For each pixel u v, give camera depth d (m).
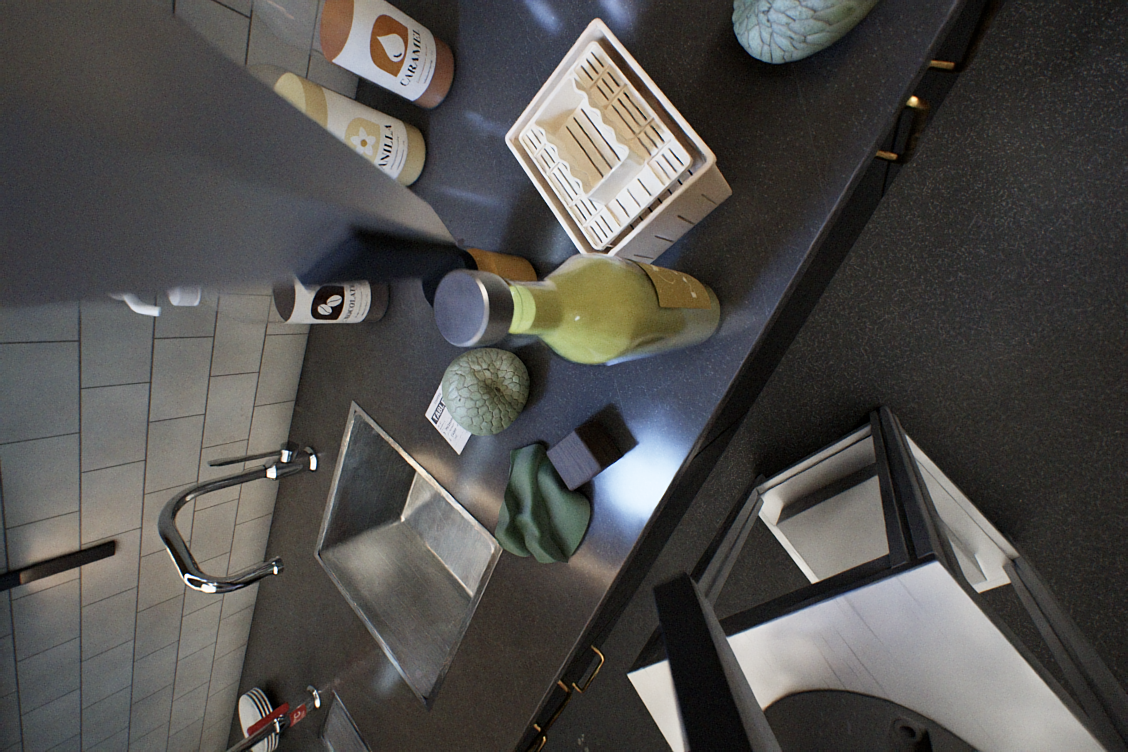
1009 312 0.938
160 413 0.705
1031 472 0.941
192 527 0.852
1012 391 0.946
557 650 0.559
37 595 0.704
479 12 0.538
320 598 0.899
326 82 0.649
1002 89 0.915
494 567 0.607
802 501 1.035
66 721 0.857
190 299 0.500
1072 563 0.919
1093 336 0.875
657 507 0.465
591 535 0.514
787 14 0.301
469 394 0.476
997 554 0.872
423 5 0.589
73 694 0.840
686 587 0.075
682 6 0.406
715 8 0.391
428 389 0.653
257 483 0.914
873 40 0.332
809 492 1.048
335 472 0.818
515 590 0.590
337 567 0.875
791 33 0.311
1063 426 0.909
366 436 0.818
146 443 0.712
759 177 0.383
